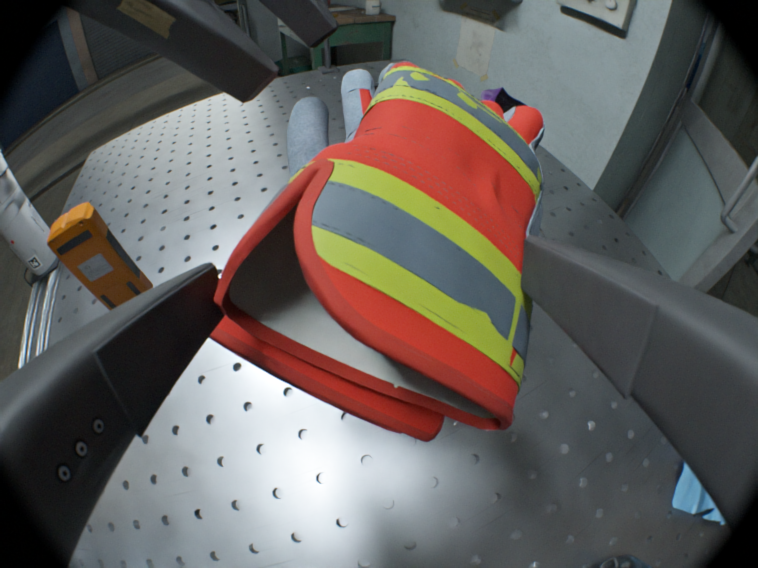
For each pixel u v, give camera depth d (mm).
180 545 213
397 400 142
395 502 268
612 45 539
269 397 325
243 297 103
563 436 303
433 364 77
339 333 129
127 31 52
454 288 86
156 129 711
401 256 81
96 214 258
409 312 79
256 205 498
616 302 54
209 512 244
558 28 658
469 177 111
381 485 278
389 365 135
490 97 584
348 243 78
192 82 3078
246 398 322
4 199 237
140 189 539
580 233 490
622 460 277
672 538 195
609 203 1035
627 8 401
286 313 118
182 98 2732
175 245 447
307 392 150
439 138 108
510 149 125
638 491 249
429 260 84
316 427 310
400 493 274
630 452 281
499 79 1001
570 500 258
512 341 97
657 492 247
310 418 315
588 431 303
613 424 305
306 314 123
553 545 229
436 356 80
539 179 139
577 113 780
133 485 242
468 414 125
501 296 96
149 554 196
